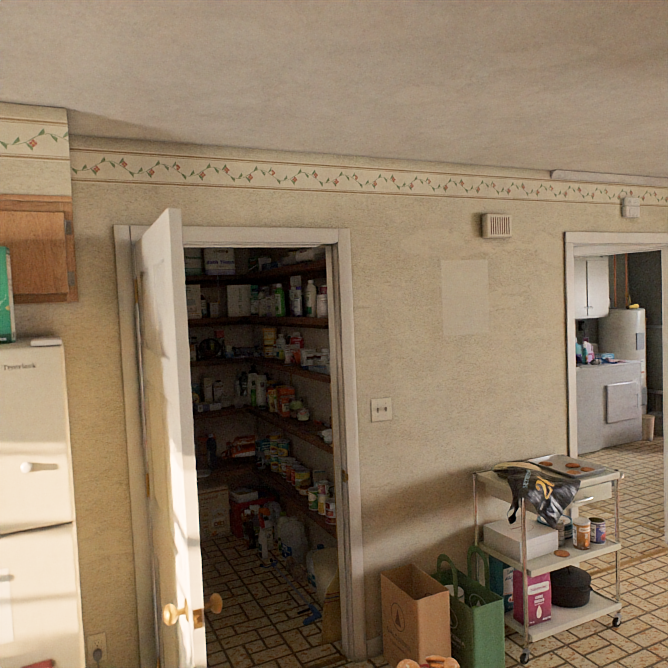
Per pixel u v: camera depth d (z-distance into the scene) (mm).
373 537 2895
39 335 2233
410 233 2931
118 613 2389
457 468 3104
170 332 1621
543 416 3355
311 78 1782
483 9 1392
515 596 2925
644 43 1627
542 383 3343
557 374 3391
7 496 1551
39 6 1293
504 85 1913
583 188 3432
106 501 2355
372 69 1731
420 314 2972
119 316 2342
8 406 1545
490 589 3082
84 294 2296
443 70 1762
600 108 2202
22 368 1556
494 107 2137
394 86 1879
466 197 3071
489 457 3194
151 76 1714
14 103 1888
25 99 1857
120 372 2362
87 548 2330
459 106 2108
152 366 2061
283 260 3614
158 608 2376
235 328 4836
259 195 2588
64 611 1620
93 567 2342
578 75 1851
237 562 4031
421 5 1361
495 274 3172
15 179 1890
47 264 1946
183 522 1614
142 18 1367
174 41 1493
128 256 2352
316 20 1412
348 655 2899
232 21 1400
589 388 6260
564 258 3386
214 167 2498
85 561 2329
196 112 2053
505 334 3215
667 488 4006
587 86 1955
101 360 2330
